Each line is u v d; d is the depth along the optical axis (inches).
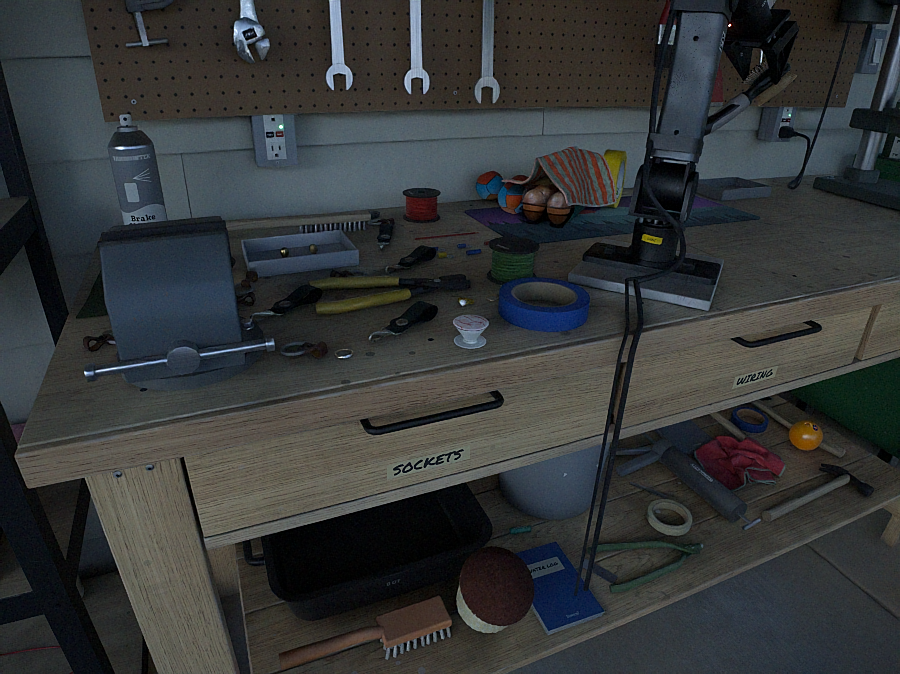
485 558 39.93
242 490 24.44
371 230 40.54
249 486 24.49
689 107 29.91
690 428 63.94
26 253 37.61
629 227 42.25
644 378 31.41
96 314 27.33
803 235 41.89
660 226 31.57
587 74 47.01
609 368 29.98
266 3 36.20
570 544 49.37
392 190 47.30
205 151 40.51
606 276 31.64
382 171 46.41
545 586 44.85
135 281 17.89
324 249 36.22
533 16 43.22
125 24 33.74
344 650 40.39
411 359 24.19
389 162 46.36
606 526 51.28
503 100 45.21
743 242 39.87
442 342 25.61
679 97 30.10
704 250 38.03
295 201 44.62
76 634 31.15
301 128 42.42
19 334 40.70
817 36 54.65
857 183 54.51
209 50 36.10
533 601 43.59
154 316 18.20
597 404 30.81
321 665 39.10
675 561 47.72
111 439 19.11
